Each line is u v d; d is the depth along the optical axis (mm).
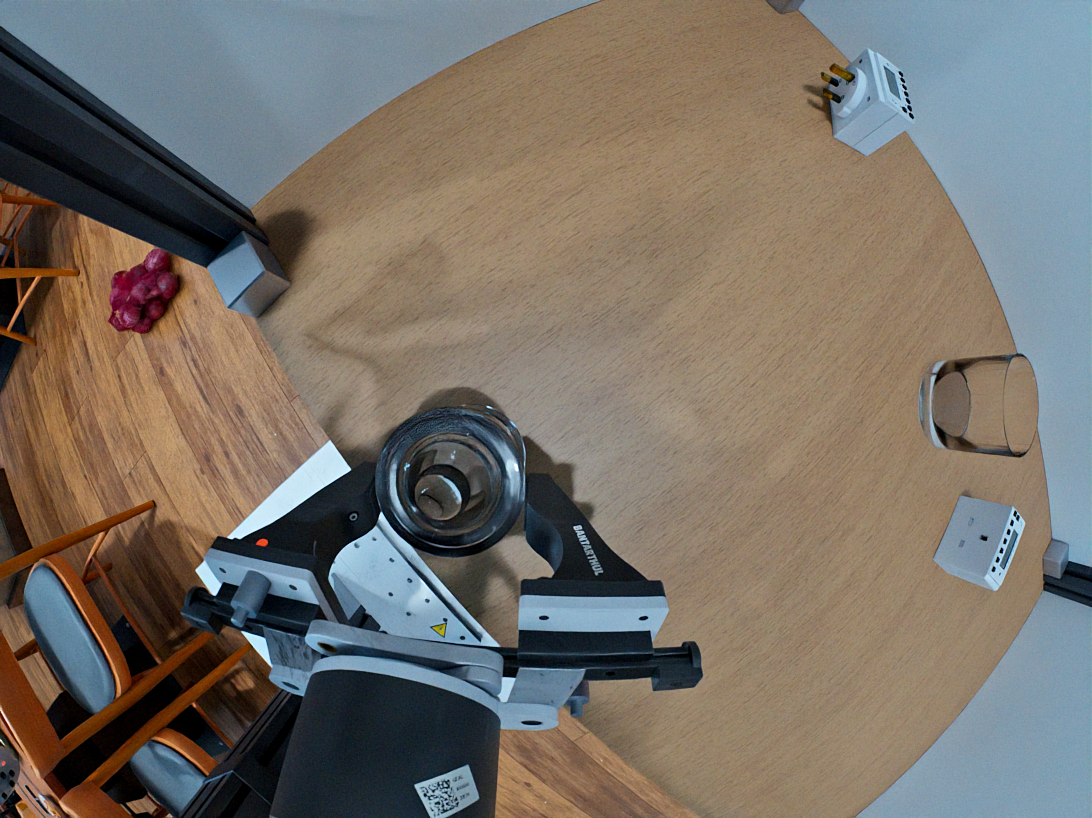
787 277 273
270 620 111
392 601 512
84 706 500
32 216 878
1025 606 303
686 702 275
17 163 59
